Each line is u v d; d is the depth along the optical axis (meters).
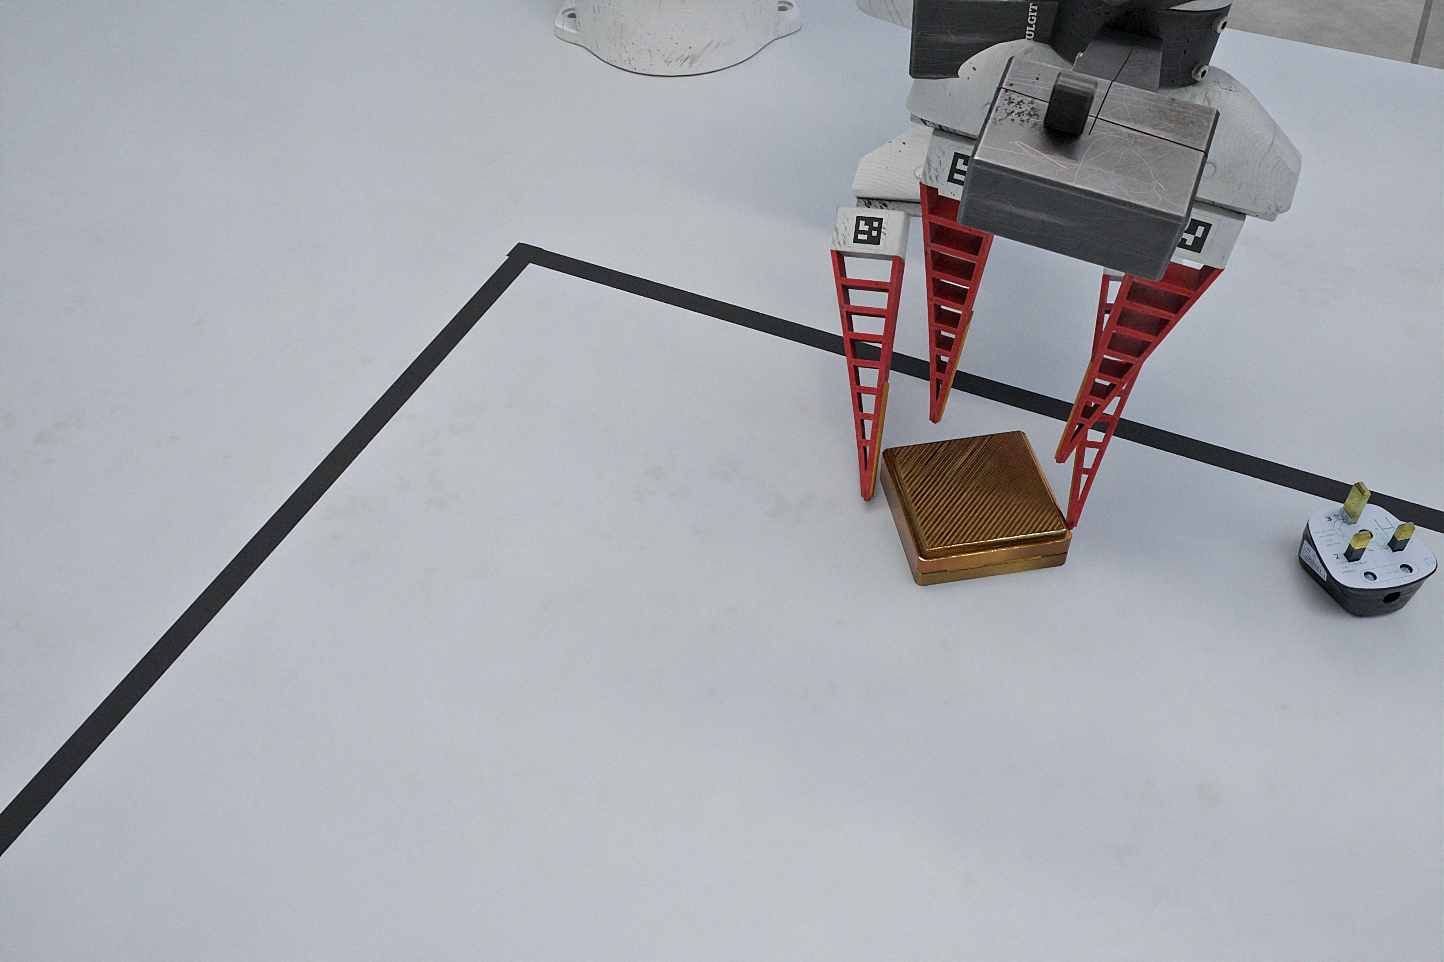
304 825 0.559
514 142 0.911
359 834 0.556
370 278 0.811
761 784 0.567
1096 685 0.598
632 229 0.840
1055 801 0.559
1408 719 0.582
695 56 0.957
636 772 0.573
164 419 0.730
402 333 0.775
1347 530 0.628
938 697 0.596
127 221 0.857
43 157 0.911
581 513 0.676
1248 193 0.507
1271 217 0.518
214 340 0.775
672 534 0.665
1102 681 0.599
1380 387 0.726
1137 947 0.515
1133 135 0.397
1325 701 0.590
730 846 0.548
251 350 0.768
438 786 0.570
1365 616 0.619
